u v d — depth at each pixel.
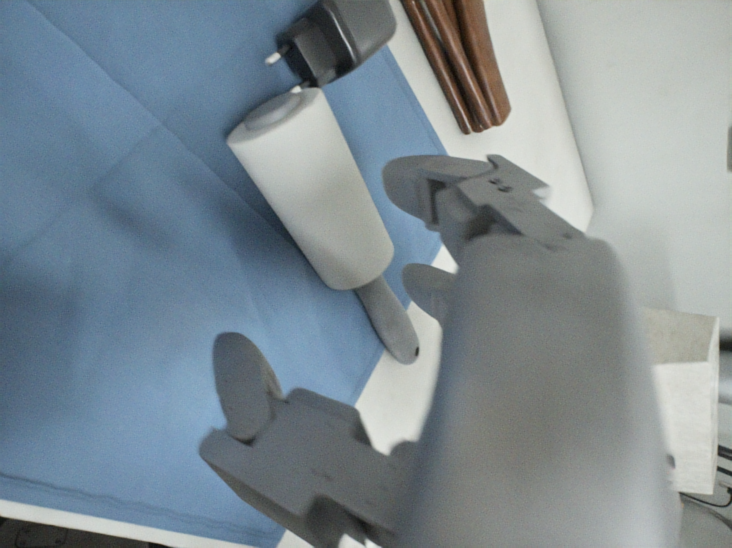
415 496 0.056
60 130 0.152
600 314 0.059
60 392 0.161
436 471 0.055
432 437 0.058
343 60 0.205
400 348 0.277
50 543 0.285
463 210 0.106
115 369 0.174
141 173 0.173
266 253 0.220
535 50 0.416
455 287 0.076
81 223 0.160
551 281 0.066
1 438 0.150
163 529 0.196
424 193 0.136
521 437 0.051
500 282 0.069
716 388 0.564
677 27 0.367
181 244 0.188
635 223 0.589
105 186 0.164
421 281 0.174
